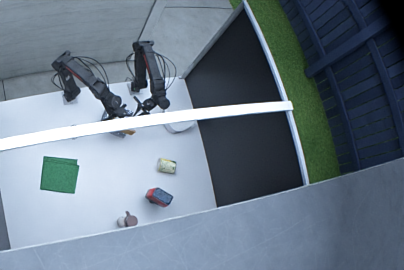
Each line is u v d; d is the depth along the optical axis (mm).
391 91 1752
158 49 2963
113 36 2465
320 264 336
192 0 3023
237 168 1631
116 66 2945
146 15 2182
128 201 1965
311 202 343
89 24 2247
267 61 1148
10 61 2623
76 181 1967
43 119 2008
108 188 1972
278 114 1179
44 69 2895
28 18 2056
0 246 1596
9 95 2922
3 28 2118
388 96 1811
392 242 336
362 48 1991
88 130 1059
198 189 1970
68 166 1976
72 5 1974
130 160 1986
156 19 2231
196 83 1880
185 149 1991
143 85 1881
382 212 340
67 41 2456
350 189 344
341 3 2022
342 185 344
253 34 1179
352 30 2034
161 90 1644
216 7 3019
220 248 339
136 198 1966
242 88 1406
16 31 2185
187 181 1974
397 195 343
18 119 2009
